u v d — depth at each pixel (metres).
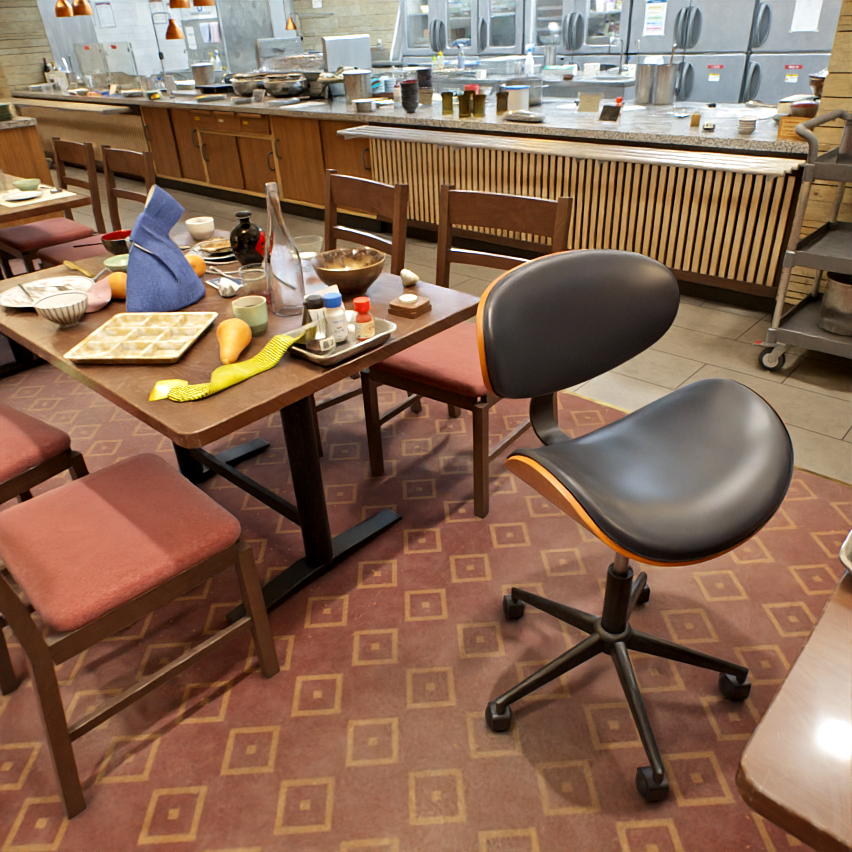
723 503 1.102
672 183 3.309
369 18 10.137
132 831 1.304
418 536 2.007
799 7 5.910
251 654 1.658
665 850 1.230
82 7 6.552
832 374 2.745
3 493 1.625
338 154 4.845
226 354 1.353
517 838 1.260
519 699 1.515
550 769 1.371
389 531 2.033
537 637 1.662
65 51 8.354
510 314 1.168
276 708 1.524
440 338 2.112
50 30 8.172
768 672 1.545
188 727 1.493
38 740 1.483
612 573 1.368
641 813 1.288
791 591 1.752
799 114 2.892
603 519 1.016
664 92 4.128
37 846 1.288
